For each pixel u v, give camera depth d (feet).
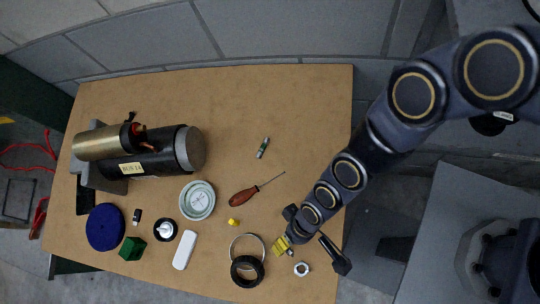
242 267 1.876
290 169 1.942
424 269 1.593
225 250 1.950
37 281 6.509
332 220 1.812
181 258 1.976
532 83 0.345
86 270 3.642
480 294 1.356
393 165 0.765
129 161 1.826
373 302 4.557
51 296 6.291
